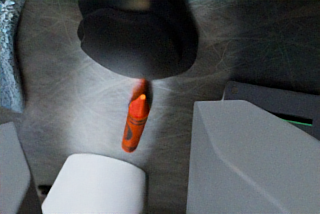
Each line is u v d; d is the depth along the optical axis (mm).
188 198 109
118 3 161
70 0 179
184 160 357
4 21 198
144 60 177
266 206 56
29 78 266
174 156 353
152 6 158
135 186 399
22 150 70
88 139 362
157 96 249
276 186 57
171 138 312
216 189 70
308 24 159
